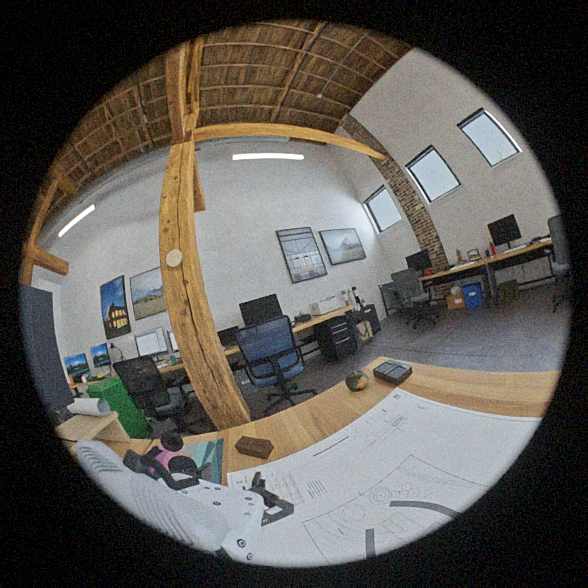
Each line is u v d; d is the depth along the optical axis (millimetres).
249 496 59
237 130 1394
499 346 630
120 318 1737
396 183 2650
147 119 1021
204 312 1017
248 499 53
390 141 2214
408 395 277
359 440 214
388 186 2948
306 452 218
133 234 2012
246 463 207
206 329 970
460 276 1986
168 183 977
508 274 1070
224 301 2490
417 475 80
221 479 151
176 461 139
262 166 3145
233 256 2646
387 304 3618
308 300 2958
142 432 801
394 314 3481
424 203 2337
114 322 1668
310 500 102
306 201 3332
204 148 2724
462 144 894
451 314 1902
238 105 1855
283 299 2813
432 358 1239
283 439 281
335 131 3362
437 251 2399
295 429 311
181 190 1020
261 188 3031
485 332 953
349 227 3604
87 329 1345
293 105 2326
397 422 218
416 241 2871
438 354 1235
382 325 3079
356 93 1817
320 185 3581
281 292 2821
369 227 3862
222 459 216
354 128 2700
